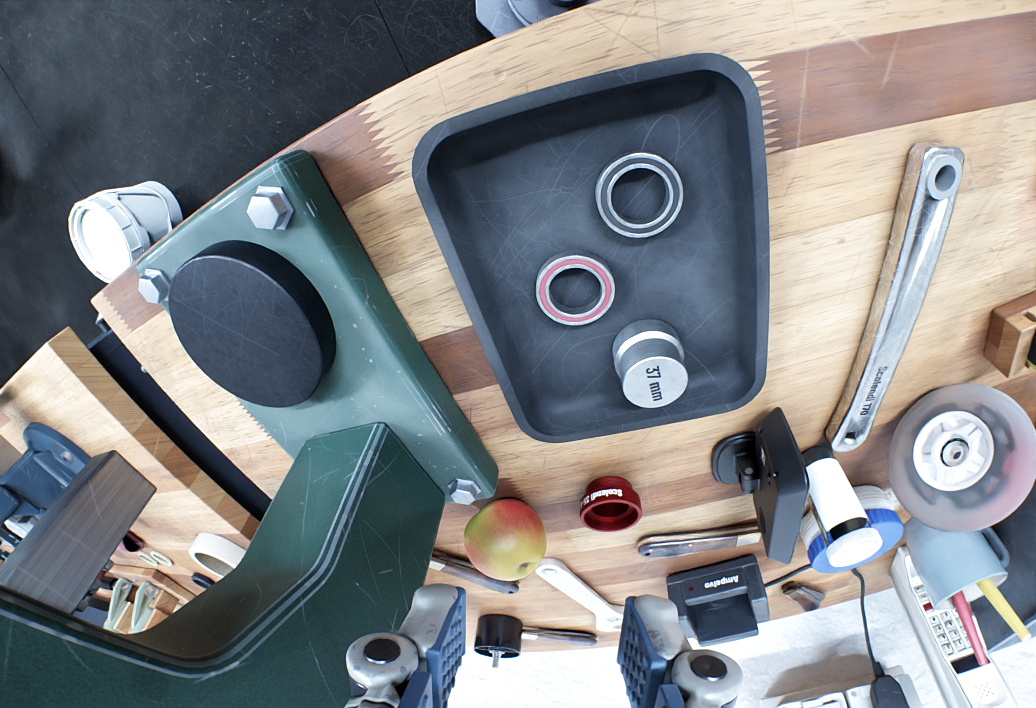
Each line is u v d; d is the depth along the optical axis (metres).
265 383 0.199
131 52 0.755
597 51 0.144
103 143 0.897
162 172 0.963
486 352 0.207
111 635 0.075
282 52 0.793
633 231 0.178
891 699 0.313
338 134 0.167
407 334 0.218
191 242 0.171
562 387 0.243
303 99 0.863
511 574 0.272
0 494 0.272
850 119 0.146
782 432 0.218
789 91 0.144
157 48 0.757
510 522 0.278
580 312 0.205
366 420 0.234
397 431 0.237
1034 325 0.165
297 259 0.175
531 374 0.236
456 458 0.248
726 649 0.542
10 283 1.220
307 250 0.172
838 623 0.494
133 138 0.896
